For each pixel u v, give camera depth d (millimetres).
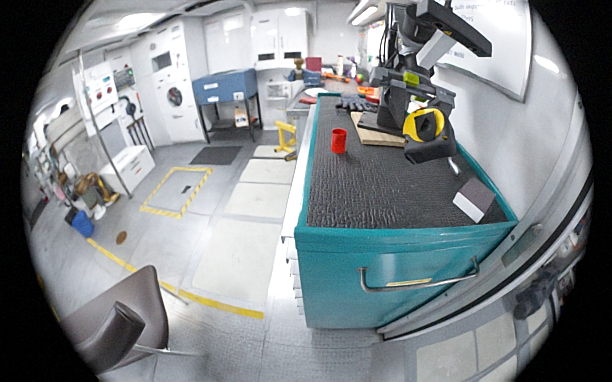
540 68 103
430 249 252
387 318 628
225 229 1439
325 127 531
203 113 2477
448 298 369
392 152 427
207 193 1773
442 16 123
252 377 624
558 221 104
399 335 632
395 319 661
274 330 870
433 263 285
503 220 242
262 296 1037
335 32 1958
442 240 236
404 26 207
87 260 927
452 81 449
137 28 1060
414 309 540
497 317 639
